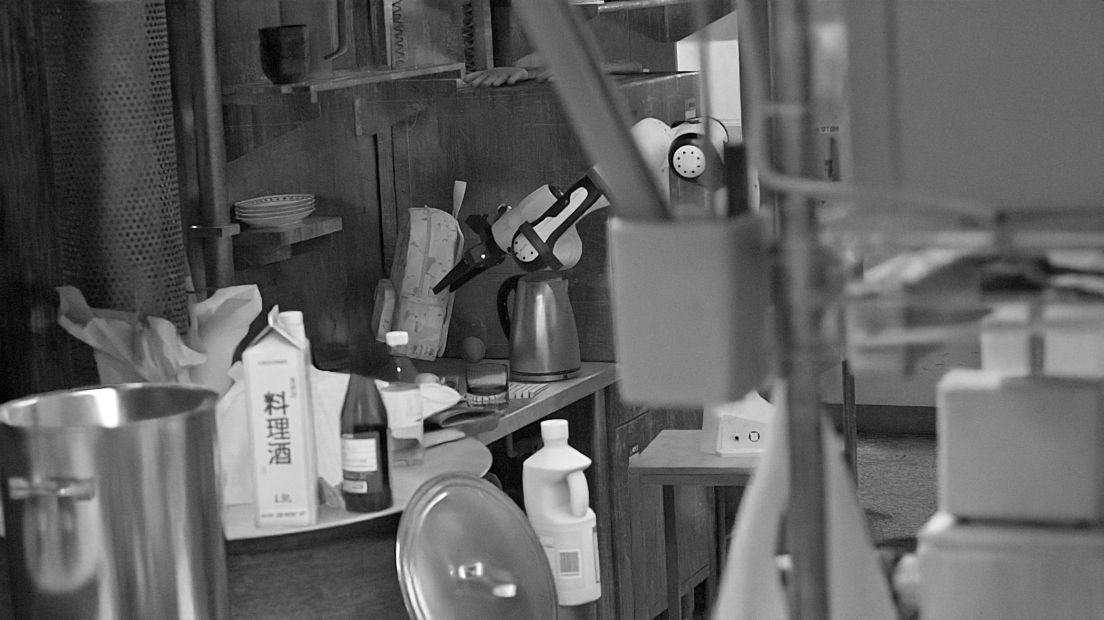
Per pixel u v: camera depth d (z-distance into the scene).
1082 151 1.327
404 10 5.789
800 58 1.346
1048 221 1.393
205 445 2.990
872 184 1.381
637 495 5.010
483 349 5.569
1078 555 1.614
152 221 4.290
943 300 1.328
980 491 1.657
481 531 3.523
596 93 1.365
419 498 3.465
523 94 5.486
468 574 3.447
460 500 3.521
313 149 5.396
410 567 3.393
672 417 5.883
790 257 1.359
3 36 4.355
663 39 7.359
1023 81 1.334
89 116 4.235
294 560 3.392
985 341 1.908
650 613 5.774
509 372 5.439
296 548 3.391
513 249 5.058
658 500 5.805
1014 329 1.330
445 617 3.402
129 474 2.914
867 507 7.331
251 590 3.378
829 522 1.506
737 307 1.345
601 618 5.553
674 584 5.390
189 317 4.870
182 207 4.907
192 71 4.868
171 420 2.932
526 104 5.487
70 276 4.317
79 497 2.902
